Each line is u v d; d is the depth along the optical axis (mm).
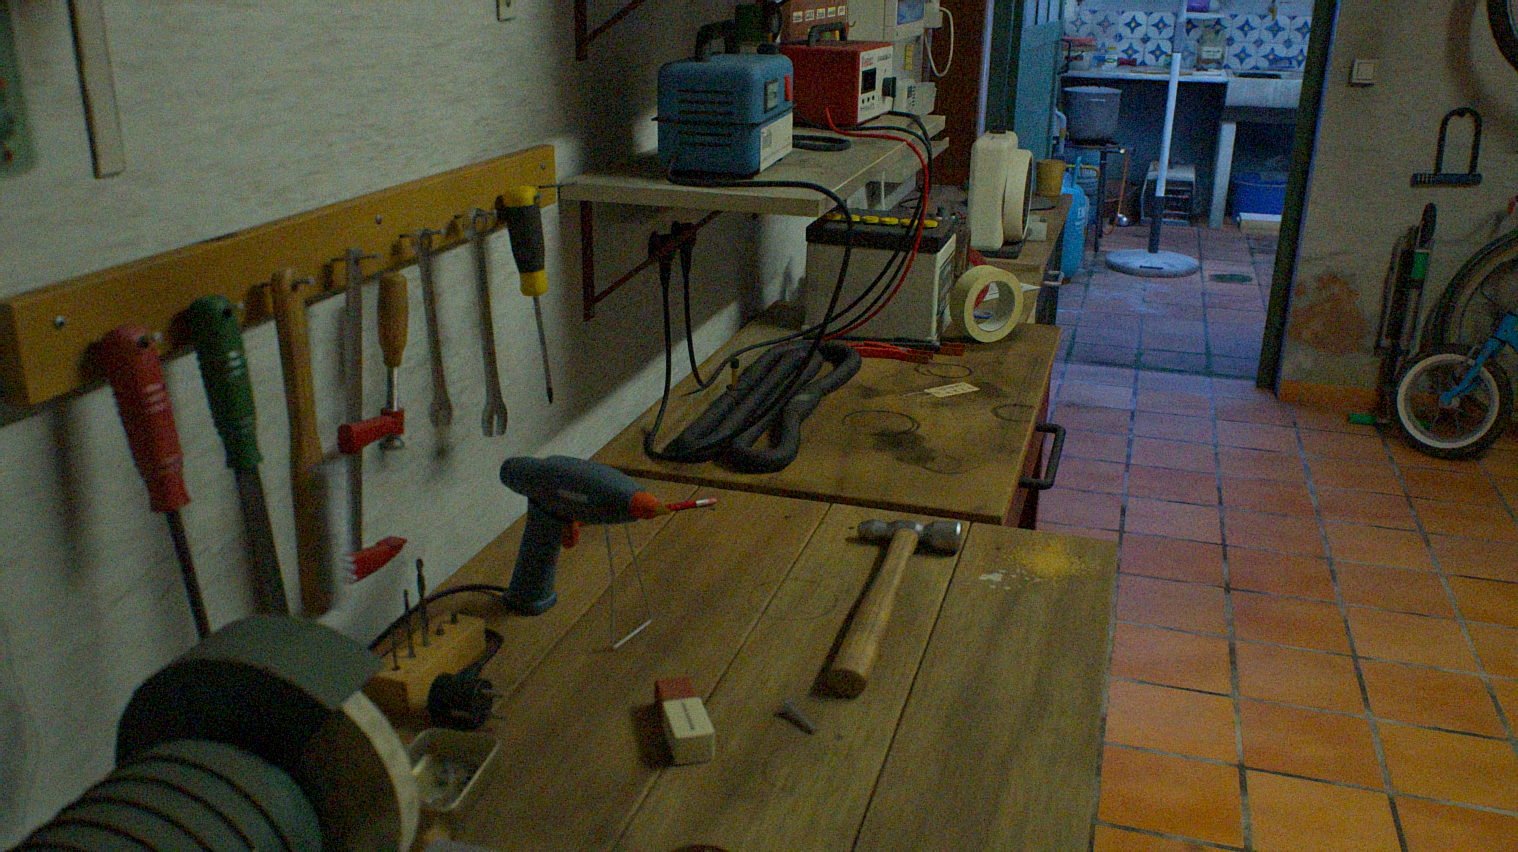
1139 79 7219
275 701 639
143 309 807
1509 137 4077
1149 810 2333
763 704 1018
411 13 1089
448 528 1249
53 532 782
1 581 750
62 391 753
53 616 790
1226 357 5022
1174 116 7751
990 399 1732
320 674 644
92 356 771
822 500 1426
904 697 1032
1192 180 7368
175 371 867
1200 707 2659
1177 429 4239
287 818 612
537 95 1326
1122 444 4098
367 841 672
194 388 887
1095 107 6618
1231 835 2270
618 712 1004
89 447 802
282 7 930
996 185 2583
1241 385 4692
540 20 1313
